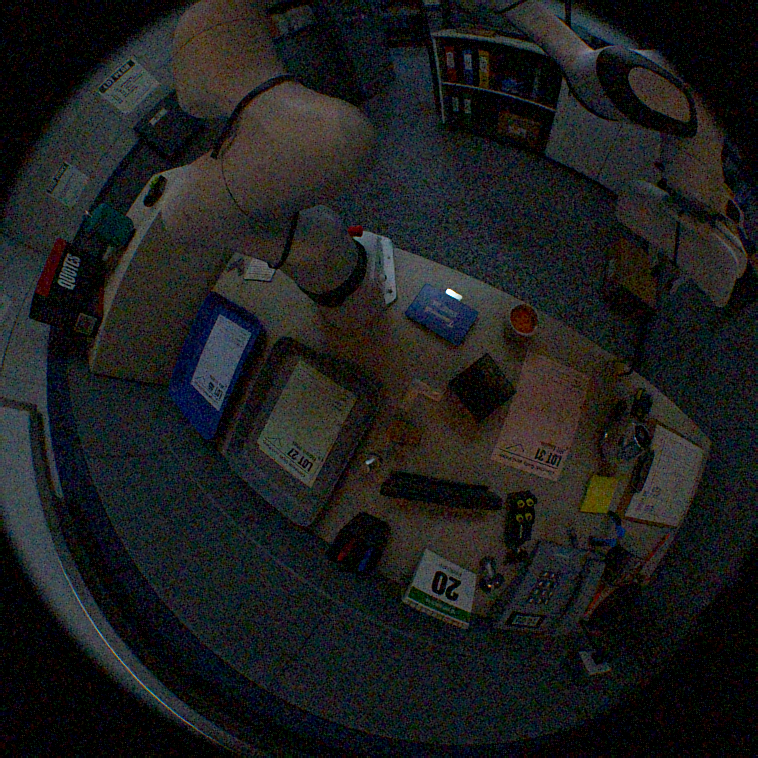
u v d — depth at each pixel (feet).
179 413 1.846
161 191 1.292
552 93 2.639
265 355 1.780
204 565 0.756
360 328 1.655
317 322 1.729
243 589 0.766
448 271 1.596
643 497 1.015
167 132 2.345
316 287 1.173
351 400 1.557
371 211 4.711
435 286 1.597
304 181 0.556
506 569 1.193
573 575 0.973
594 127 2.350
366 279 1.353
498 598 1.134
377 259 1.494
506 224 4.082
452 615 0.883
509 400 1.393
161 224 1.329
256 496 1.558
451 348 1.514
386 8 4.252
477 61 2.539
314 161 0.510
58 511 0.280
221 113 0.428
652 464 1.043
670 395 1.952
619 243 2.989
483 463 1.365
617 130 1.985
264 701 0.224
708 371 1.268
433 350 1.535
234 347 1.834
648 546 0.889
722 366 1.014
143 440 1.204
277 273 1.888
